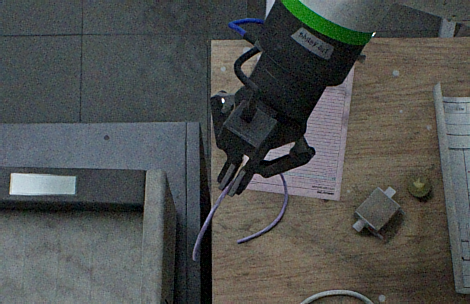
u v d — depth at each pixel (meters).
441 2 0.950
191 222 1.534
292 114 1.000
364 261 1.428
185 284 1.516
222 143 1.060
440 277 1.423
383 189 1.449
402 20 2.349
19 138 1.563
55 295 1.321
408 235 1.435
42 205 1.314
